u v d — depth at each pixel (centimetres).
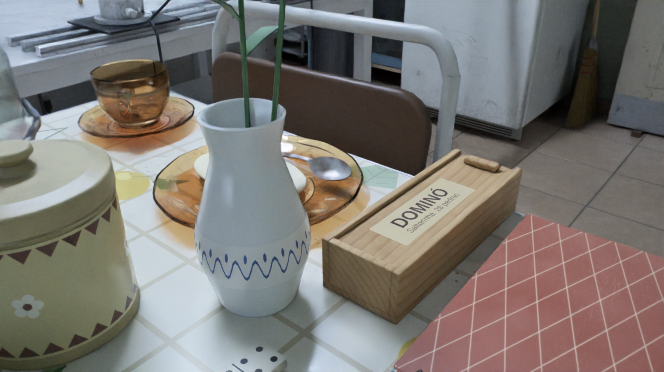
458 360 30.4
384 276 34.8
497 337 31.9
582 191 205.2
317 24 63.6
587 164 224.7
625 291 35.4
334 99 63.0
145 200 50.3
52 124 66.3
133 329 35.7
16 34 115.6
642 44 237.9
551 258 38.6
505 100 229.4
